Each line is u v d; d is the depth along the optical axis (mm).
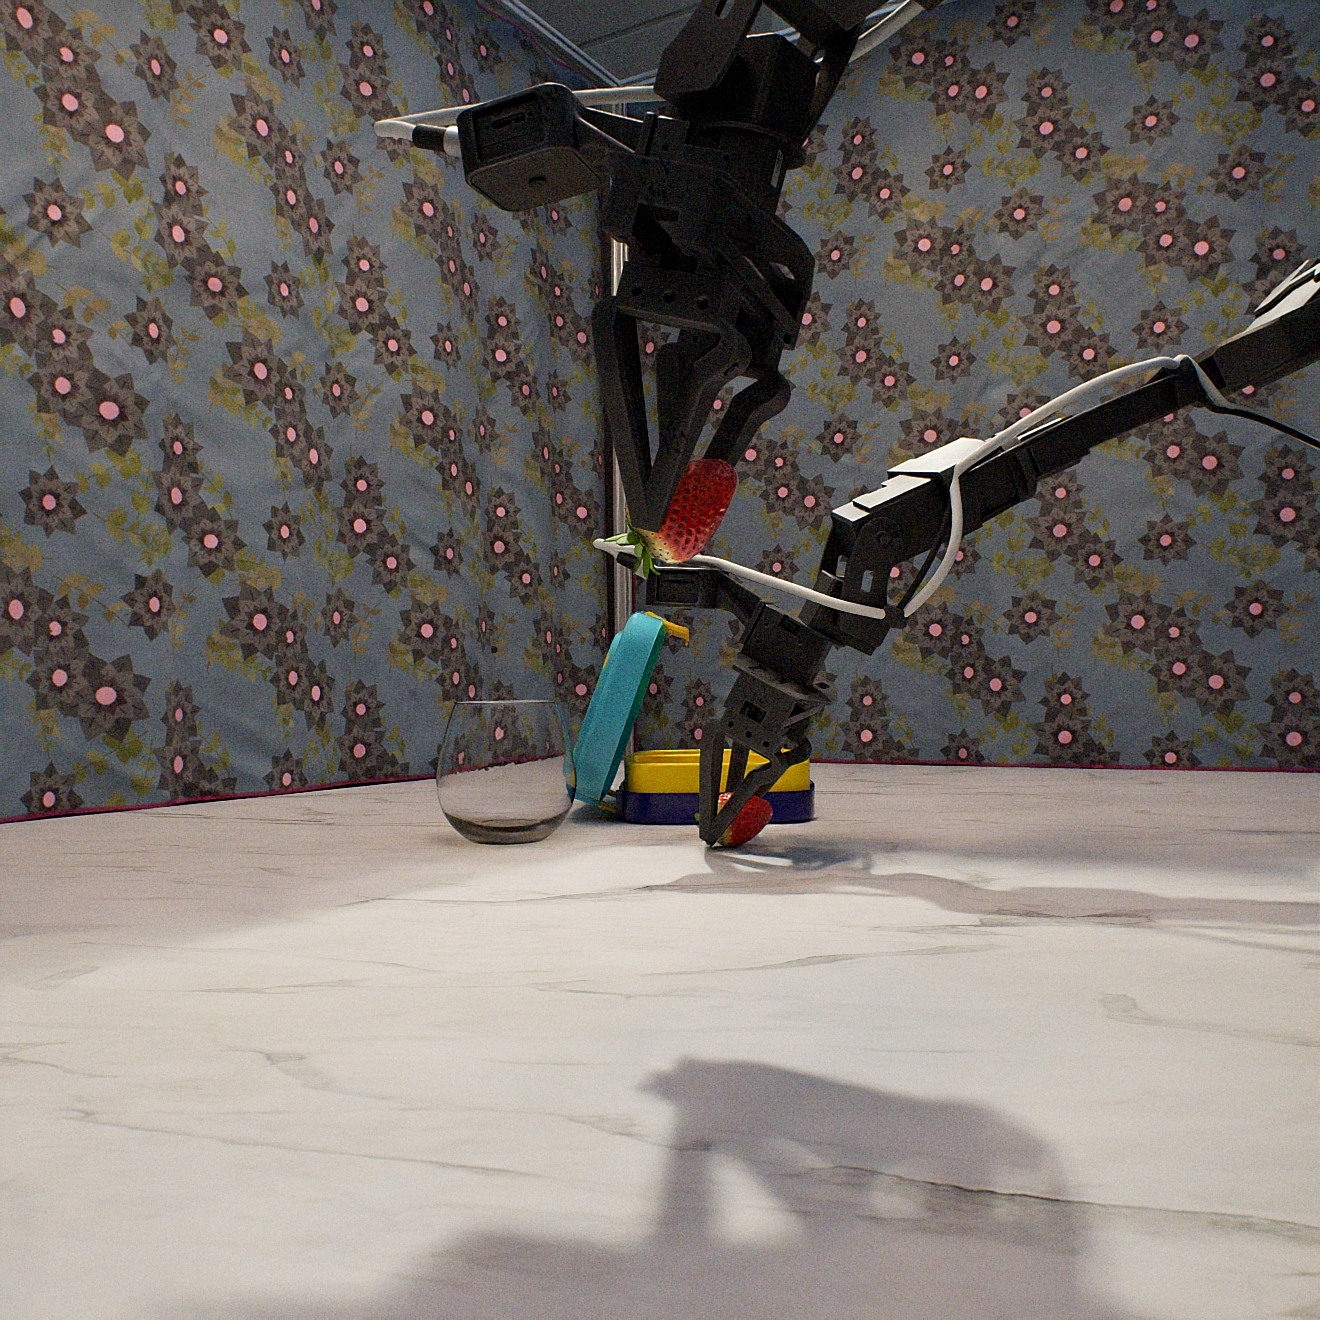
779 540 1651
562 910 556
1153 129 1402
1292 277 775
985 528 1495
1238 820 868
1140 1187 239
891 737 1561
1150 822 867
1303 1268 203
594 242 1752
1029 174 1478
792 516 1643
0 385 958
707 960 451
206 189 1154
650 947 474
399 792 1210
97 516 1040
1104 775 1310
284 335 1228
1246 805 971
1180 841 761
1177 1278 201
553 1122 283
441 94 1447
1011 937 482
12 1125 280
